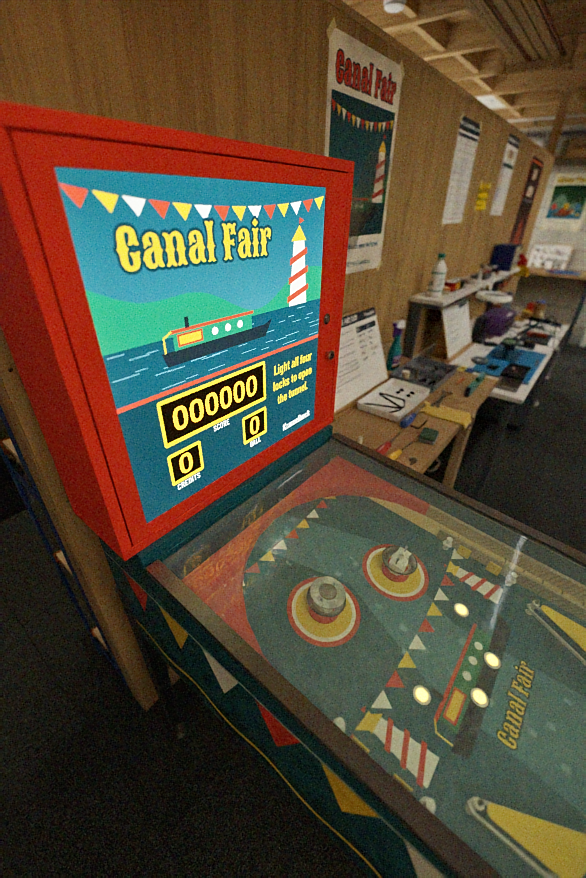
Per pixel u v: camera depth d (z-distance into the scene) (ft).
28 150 1.083
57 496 2.526
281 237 2.016
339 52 3.091
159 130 1.345
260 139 2.799
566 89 9.740
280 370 2.416
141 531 1.951
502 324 8.053
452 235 6.489
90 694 4.363
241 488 2.458
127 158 1.296
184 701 4.326
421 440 3.937
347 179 2.268
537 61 7.175
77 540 2.764
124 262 1.420
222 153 1.571
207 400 2.010
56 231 1.210
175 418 1.881
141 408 1.704
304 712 1.486
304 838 3.370
